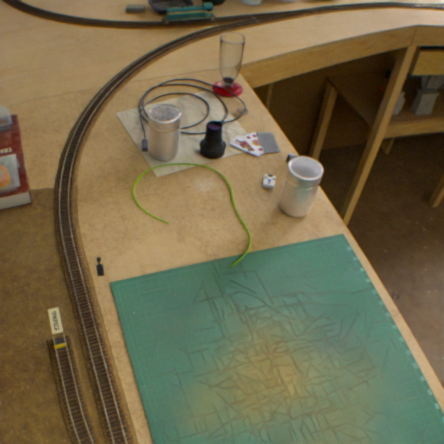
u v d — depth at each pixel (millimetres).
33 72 1228
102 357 795
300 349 808
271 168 1032
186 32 1334
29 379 781
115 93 1168
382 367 791
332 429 738
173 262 901
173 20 1328
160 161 1038
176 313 842
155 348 808
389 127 1920
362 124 2407
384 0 1526
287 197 924
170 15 1318
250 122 1113
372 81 2086
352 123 2385
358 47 1404
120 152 1055
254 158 1048
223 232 938
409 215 2403
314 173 875
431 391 769
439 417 746
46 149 1063
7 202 956
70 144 1059
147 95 1166
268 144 1070
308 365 793
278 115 2225
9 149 1017
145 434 738
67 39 1317
